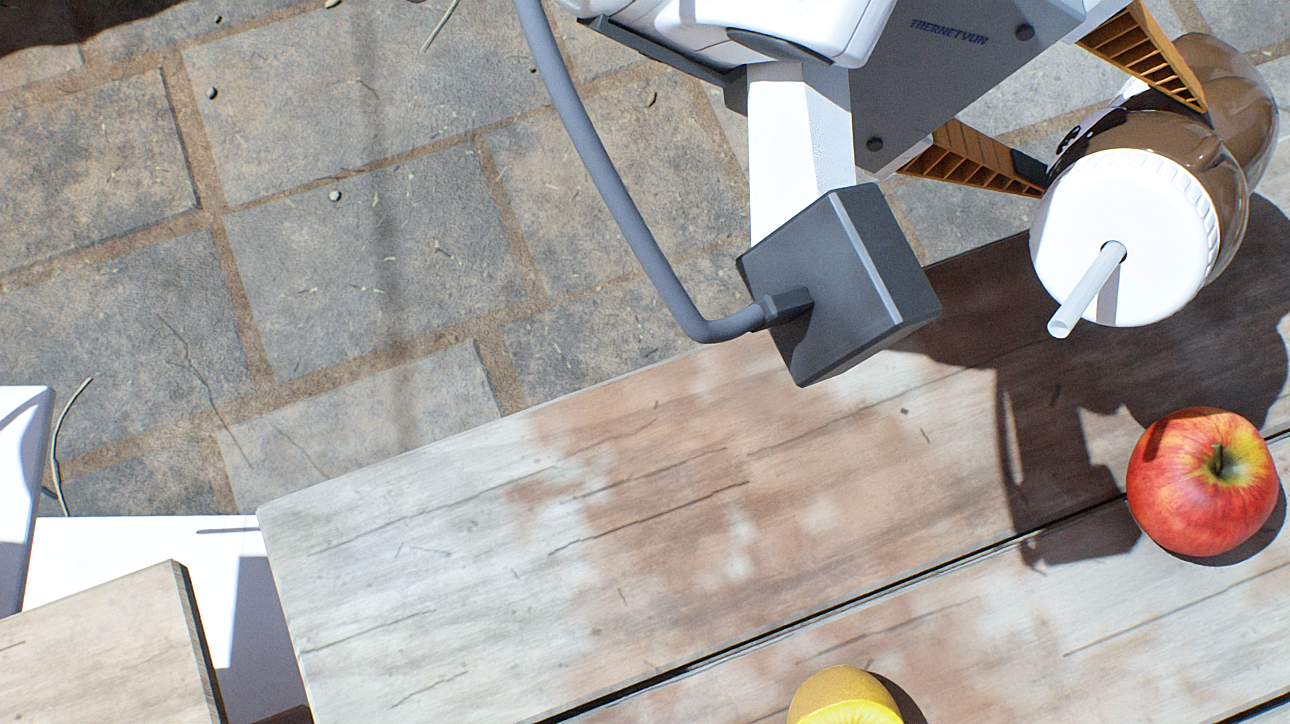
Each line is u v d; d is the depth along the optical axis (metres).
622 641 0.629
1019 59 0.451
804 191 0.369
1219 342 0.682
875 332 0.355
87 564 1.420
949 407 0.670
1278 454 0.661
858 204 0.360
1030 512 0.651
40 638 0.661
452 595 0.637
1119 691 0.620
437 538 0.647
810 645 0.628
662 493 0.655
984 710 0.617
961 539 0.646
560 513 0.651
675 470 0.659
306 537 0.647
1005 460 0.660
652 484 0.656
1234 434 0.601
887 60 0.447
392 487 0.656
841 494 0.654
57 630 0.662
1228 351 0.680
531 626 0.632
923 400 0.671
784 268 0.371
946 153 0.517
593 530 0.648
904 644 0.628
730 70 0.426
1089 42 0.470
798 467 0.659
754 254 0.377
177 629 0.662
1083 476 0.657
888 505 0.652
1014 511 0.651
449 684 0.623
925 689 0.621
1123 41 0.473
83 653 0.658
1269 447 0.663
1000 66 0.454
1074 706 0.618
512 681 0.623
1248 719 0.619
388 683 0.623
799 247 0.366
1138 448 0.626
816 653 0.627
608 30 0.395
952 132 0.520
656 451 0.662
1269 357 0.679
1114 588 0.637
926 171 0.527
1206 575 0.639
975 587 0.638
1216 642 0.628
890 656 0.626
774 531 0.648
